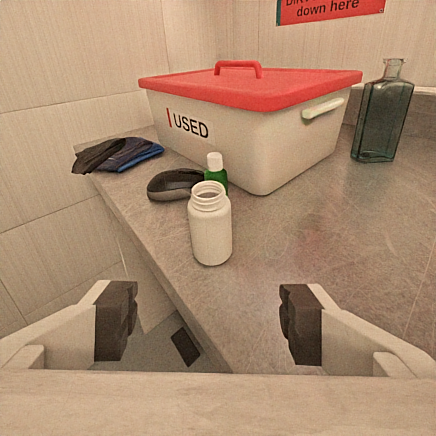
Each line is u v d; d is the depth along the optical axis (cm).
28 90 55.6
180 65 79.2
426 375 5.0
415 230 28.4
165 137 56.1
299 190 37.5
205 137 41.8
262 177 34.8
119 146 52.9
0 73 51.7
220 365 19.2
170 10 71.9
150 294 94.6
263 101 27.9
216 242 24.1
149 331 100.3
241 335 19.3
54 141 61.9
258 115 30.3
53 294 73.0
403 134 55.7
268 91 30.4
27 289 67.8
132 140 56.7
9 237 61.4
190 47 79.8
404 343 5.9
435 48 48.2
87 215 73.0
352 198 34.8
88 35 60.2
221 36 86.7
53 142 61.8
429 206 32.1
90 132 66.9
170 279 24.4
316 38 66.1
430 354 17.3
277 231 29.6
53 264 70.5
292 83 36.8
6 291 64.4
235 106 31.1
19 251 63.7
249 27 82.7
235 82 41.6
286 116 32.4
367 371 6.1
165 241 29.3
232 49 91.7
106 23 62.0
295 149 37.4
